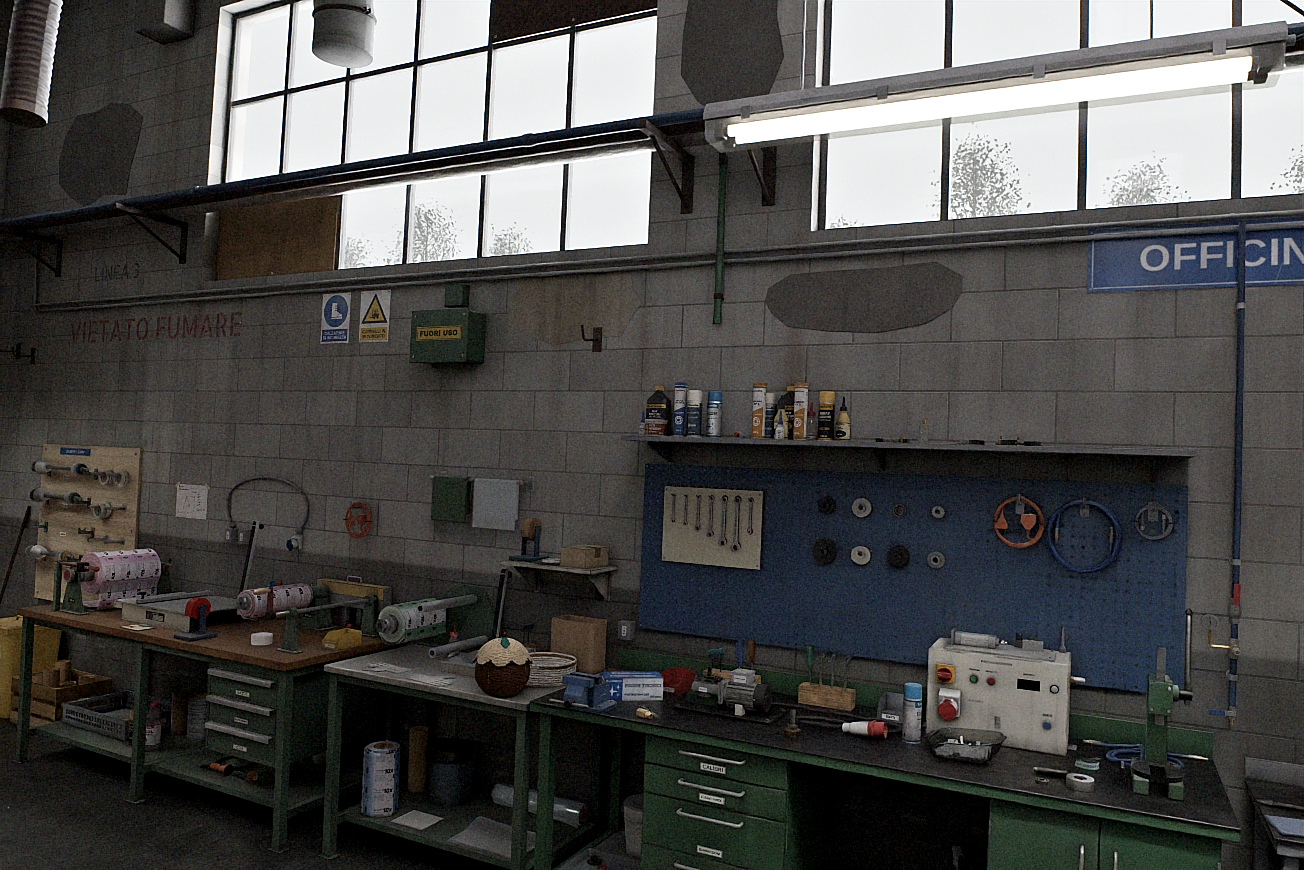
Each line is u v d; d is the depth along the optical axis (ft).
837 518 12.373
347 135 17.512
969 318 11.792
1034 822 9.014
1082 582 10.970
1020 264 11.539
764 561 12.814
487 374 15.250
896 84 6.869
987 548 11.483
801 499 12.614
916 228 12.155
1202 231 10.541
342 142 17.518
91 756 17.070
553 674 12.660
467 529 15.284
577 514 14.325
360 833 14.238
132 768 15.003
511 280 15.121
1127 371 10.928
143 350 19.453
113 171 20.260
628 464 13.958
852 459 12.398
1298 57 9.786
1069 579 11.036
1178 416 10.659
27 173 21.879
